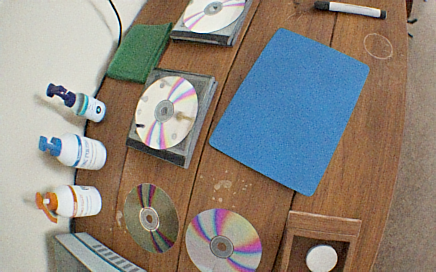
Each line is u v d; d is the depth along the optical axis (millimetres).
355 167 303
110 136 314
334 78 325
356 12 349
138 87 332
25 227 140
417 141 1057
